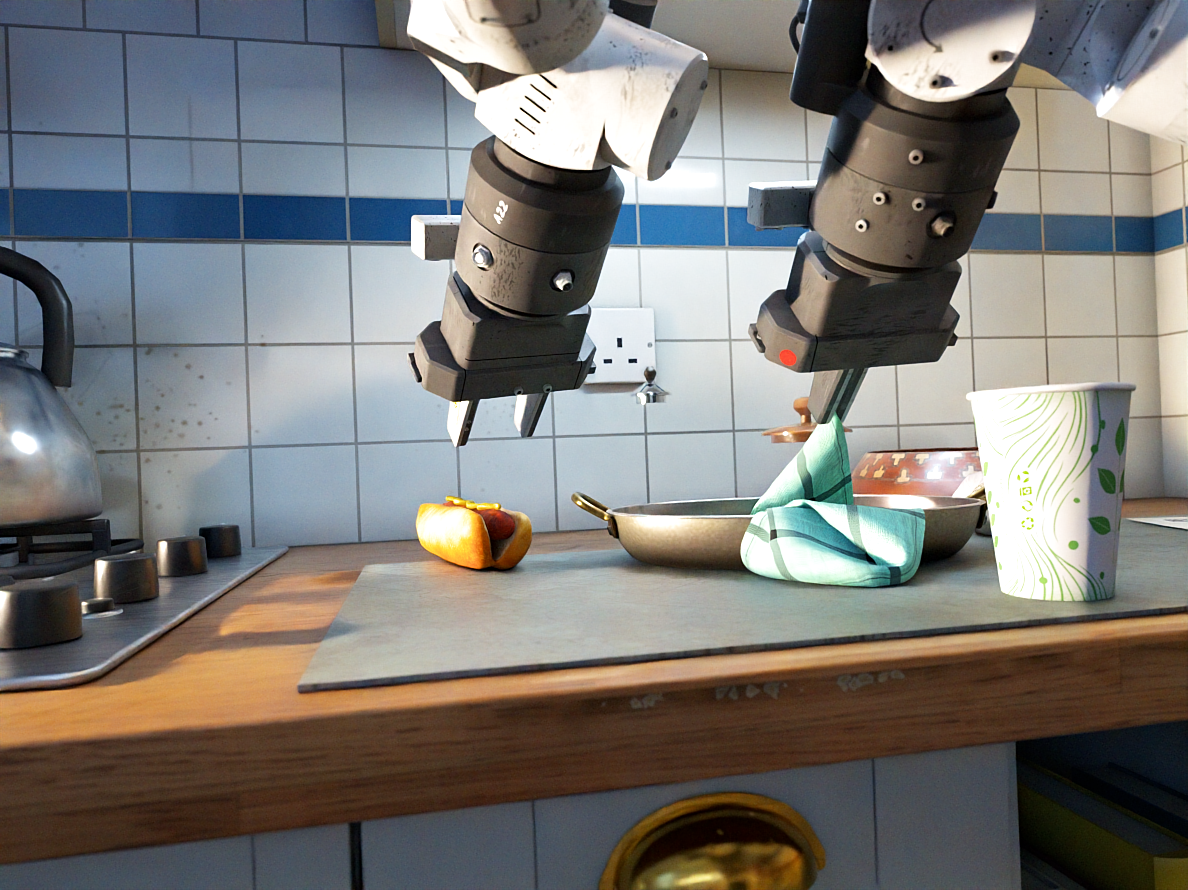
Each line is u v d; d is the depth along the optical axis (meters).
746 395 0.973
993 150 0.385
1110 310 1.076
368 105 0.890
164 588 0.562
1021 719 0.343
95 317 0.833
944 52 0.337
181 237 0.849
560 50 0.329
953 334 0.505
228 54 0.862
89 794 0.272
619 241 0.942
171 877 0.313
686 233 0.959
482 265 0.453
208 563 0.700
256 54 0.867
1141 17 0.373
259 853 0.320
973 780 0.383
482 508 0.623
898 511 0.519
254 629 0.440
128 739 0.274
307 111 0.877
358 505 0.882
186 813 0.278
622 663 0.340
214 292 0.856
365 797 0.289
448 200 0.904
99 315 0.834
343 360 0.881
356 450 0.882
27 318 0.820
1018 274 1.049
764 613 0.415
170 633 0.437
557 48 0.326
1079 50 0.390
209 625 0.455
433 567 0.639
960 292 1.032
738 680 0.318
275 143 0.870
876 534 0.492
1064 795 0.548
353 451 0.882
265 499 0.863
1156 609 0.392
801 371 0.481
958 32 0.331
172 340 0.847
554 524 0.924
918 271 0.440
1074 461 0.408
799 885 0.341
